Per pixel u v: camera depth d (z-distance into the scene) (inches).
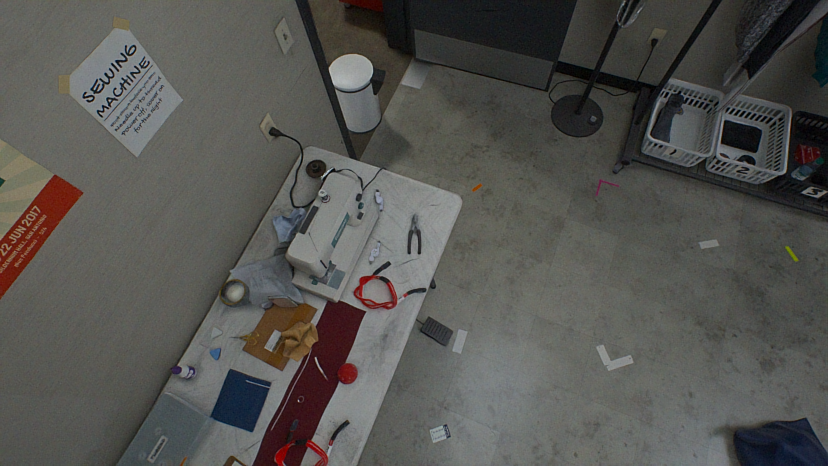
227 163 65.04
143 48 46.31
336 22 132.68
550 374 91.57
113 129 46.14
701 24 80.19
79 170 44.26
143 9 45.00
